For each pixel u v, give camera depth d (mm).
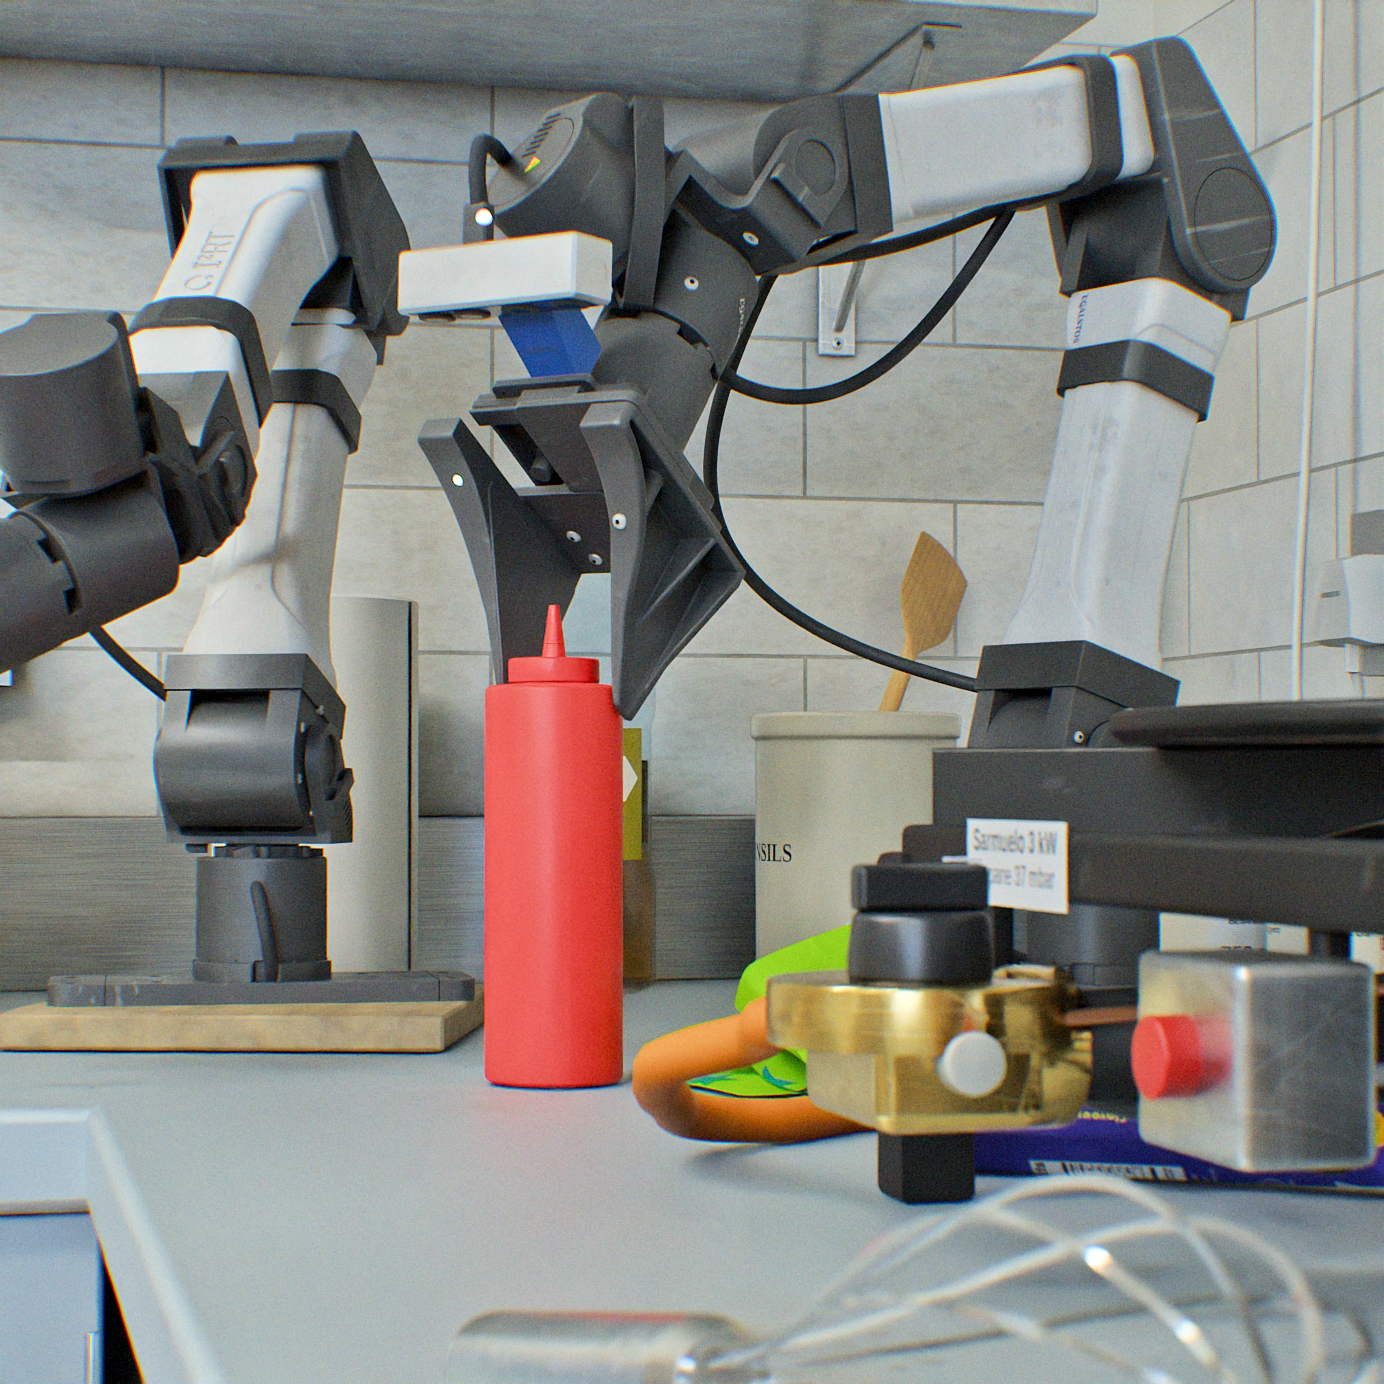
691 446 1780
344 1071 1193
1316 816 762
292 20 1602
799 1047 640
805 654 1794
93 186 1696
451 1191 839
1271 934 1476
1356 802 756
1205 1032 560
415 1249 734
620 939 1138
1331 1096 550
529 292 1097
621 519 1120
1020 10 1586
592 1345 461
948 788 817
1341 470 1608
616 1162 904
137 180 1702
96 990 1323
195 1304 657
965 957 648
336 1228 769
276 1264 711
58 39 1643
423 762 1733
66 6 1573
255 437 1271
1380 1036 673
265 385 1297
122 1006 1323
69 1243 1086
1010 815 807
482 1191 839
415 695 1611
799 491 1797
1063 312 1844
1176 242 1346
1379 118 1568
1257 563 1711
